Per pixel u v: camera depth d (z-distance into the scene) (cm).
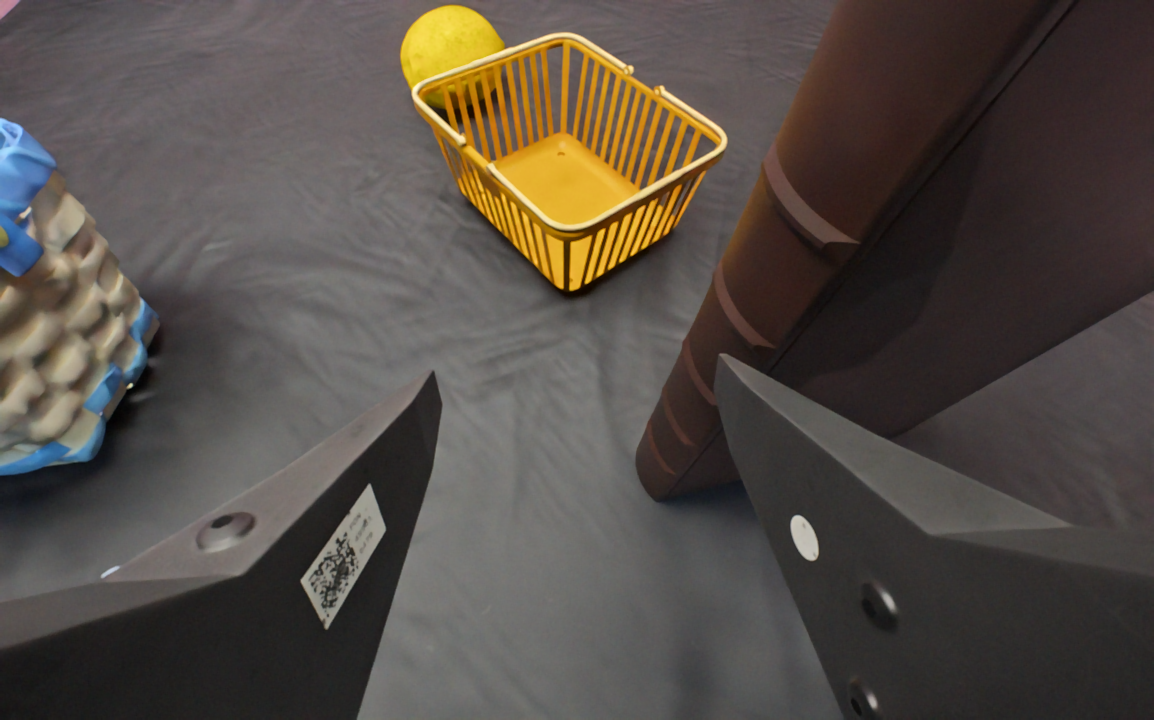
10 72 42.4
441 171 38.2
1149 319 33.6
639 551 23.9
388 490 8.1
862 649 6.5
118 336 24.7
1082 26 5.6
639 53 49.4
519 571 23.2
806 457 7.2
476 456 26.1
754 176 39.8
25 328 20.1
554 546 23.8
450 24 37.0
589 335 30.6
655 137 42.0
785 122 9.4
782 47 51.5
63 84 41.8
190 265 32.0
